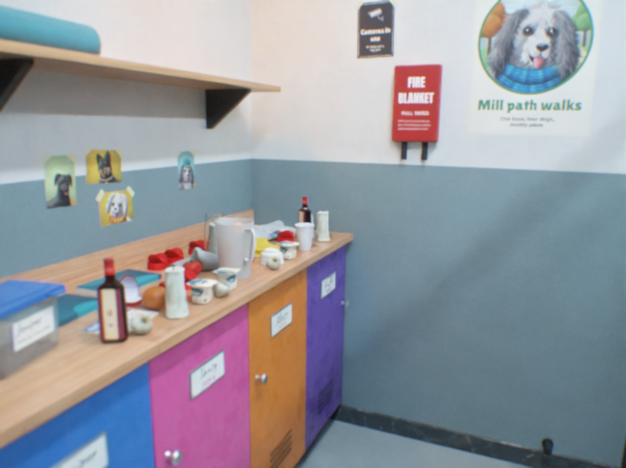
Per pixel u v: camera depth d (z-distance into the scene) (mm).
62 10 1337
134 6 1573
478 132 1910
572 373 1931
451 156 1966
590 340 1884
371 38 2005
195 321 1173
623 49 1679
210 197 2050
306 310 1858
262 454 1624
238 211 2258
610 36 1687
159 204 1770
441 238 2039
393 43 1974
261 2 2162
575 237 1843
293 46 2141
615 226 1784
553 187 1842
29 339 930
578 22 1715
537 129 1827
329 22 2061
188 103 1865
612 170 1757
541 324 1945
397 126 1988
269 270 1599
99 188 1515
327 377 2130
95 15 1439
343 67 2072
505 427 2073
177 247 1855
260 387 1569
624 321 1827
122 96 1565
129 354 997
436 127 1931
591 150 1772
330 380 2168
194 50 1868
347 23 2033
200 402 1271
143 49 1628
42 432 841
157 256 1583
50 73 1324
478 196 1953
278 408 1705
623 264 1795
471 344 2068
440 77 1894
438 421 2186
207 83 1663
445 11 1879
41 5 1279
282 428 1751
